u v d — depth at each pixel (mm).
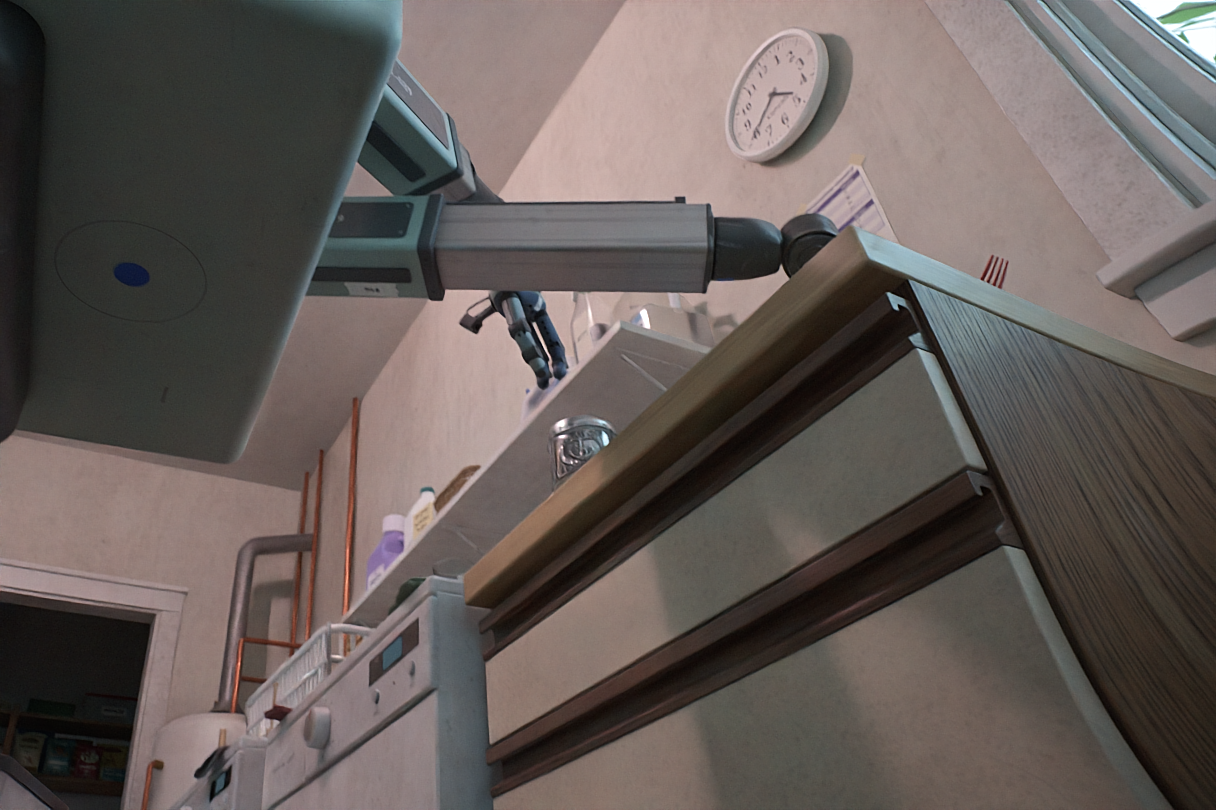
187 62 599
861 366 600
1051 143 1117
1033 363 604
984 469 499
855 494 561
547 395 1710
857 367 603
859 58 1518
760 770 573
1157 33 1119
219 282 769
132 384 879
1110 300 1018
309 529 4121
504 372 2548
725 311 1687
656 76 2166
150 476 4155
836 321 623
